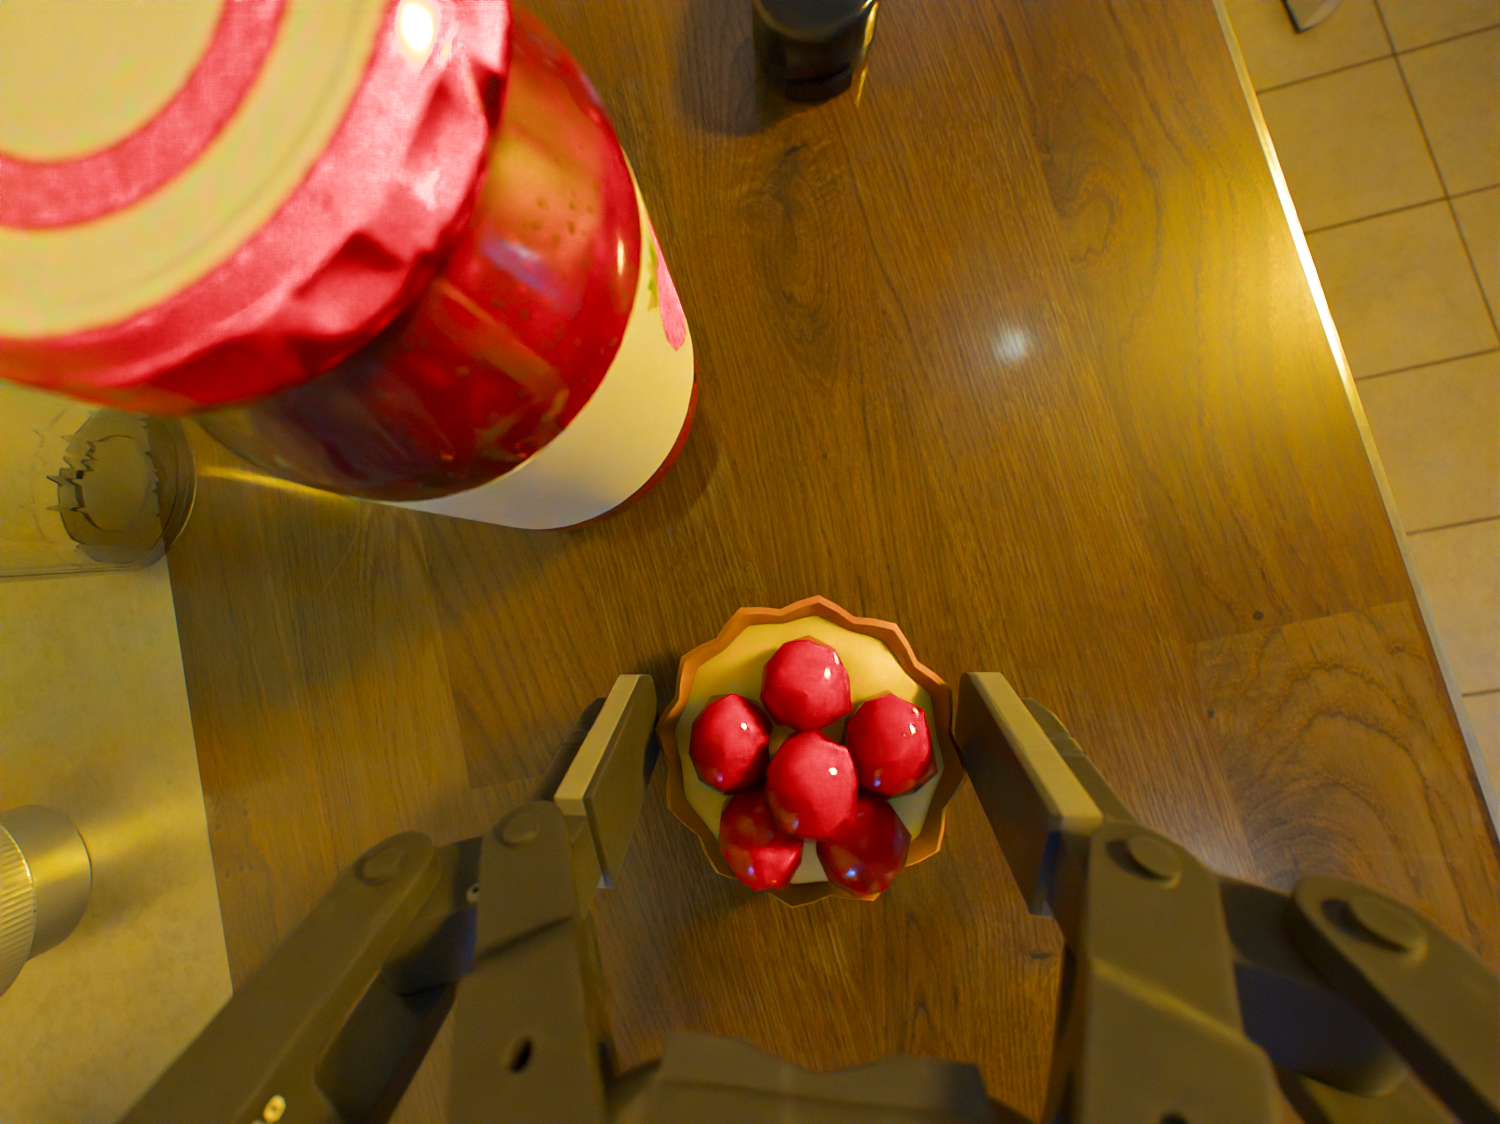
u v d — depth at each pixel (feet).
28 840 0.480
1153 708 0.385
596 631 0.444
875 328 0.425
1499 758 2.749
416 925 0.217
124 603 0.516
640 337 0.240
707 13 0.457
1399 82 2.963
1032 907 0.245
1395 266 2.922
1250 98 0.401
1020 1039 0.386
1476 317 2.858
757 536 0.430
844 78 0.424
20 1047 0.507
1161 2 0.408
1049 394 0.405
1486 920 0.352
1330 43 3.020
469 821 0.451
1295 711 0.373
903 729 0.292
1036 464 0.404
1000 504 0.406
